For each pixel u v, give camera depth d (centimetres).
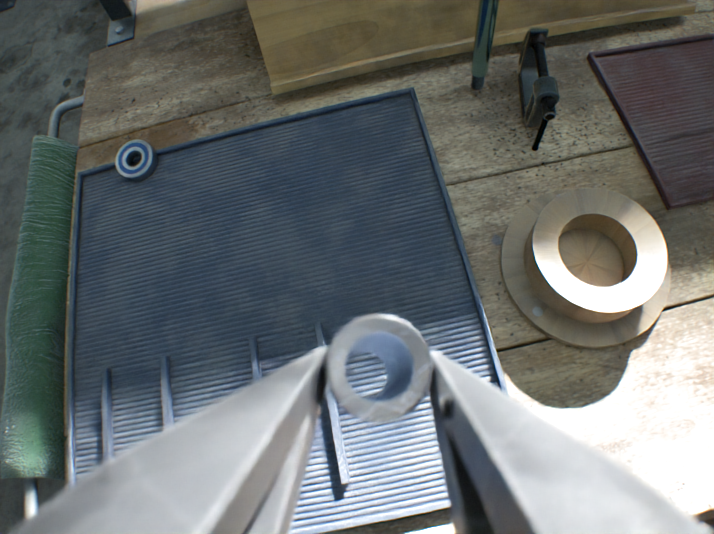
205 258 40.2
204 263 40.1
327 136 43.4
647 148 39.3
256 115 45.7
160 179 43.9
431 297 36.6
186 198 42.7
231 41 50.2
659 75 42.1
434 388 10.4
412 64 46.0
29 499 35.6
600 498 5.3
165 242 41.2
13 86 182.8
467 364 34.4
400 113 43.5
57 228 45.5
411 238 38.7
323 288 37.9
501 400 8.2
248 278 39.0
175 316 38.5
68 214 47.2
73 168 49.5
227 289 38.8
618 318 33.8
